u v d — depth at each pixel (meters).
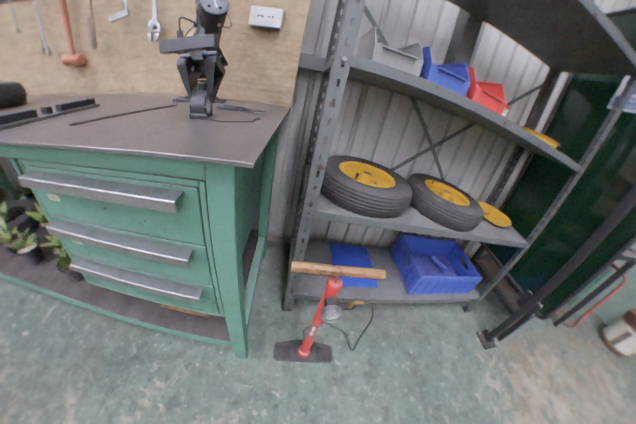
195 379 0.633
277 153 1.062
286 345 0.835
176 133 0.324
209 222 0.367
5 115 0.238
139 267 0.435
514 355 0.884
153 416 0.480
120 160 0.285
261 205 1.051
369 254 1.240
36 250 0.586
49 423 0.335
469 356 0.883
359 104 0.948
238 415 0.569
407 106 0.933
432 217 0.772
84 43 0.557
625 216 0.439
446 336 0.985
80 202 0.324
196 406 0.555
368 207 0.672
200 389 0.609
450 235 0.753
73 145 0.225
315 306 1.049
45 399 0.375
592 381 0.705
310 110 0.946
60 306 0.637
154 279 0.450
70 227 0.341
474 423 0.598
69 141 0.234
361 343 0.911
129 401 0.488
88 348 0.565
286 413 0.610
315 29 0.737
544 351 0.901
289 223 1.314
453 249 1.270
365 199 0.662
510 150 1.043
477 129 0.982
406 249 1.112
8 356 0.404
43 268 0.600
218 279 0.448
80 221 0.353
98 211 0.339
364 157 1.087
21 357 0.425
